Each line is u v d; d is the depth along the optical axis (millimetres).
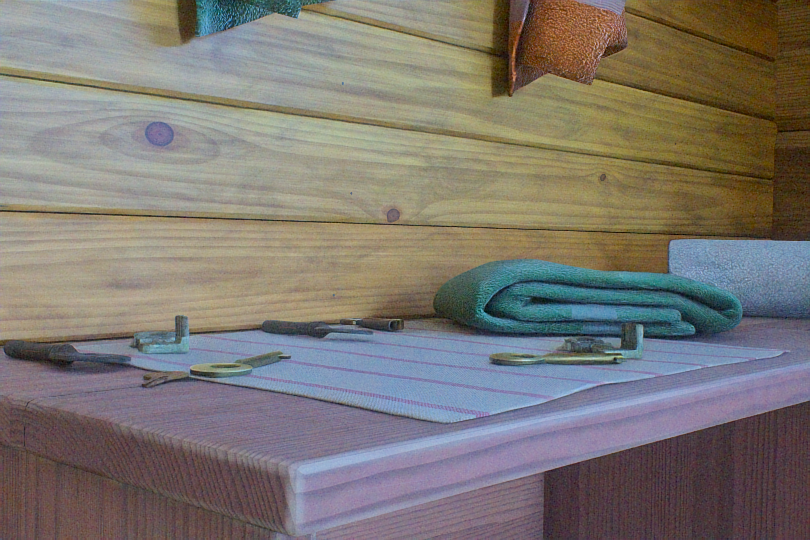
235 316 834
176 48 784
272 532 367
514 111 1103
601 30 1014
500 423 433
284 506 347
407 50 976
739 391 595
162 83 776
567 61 1021
